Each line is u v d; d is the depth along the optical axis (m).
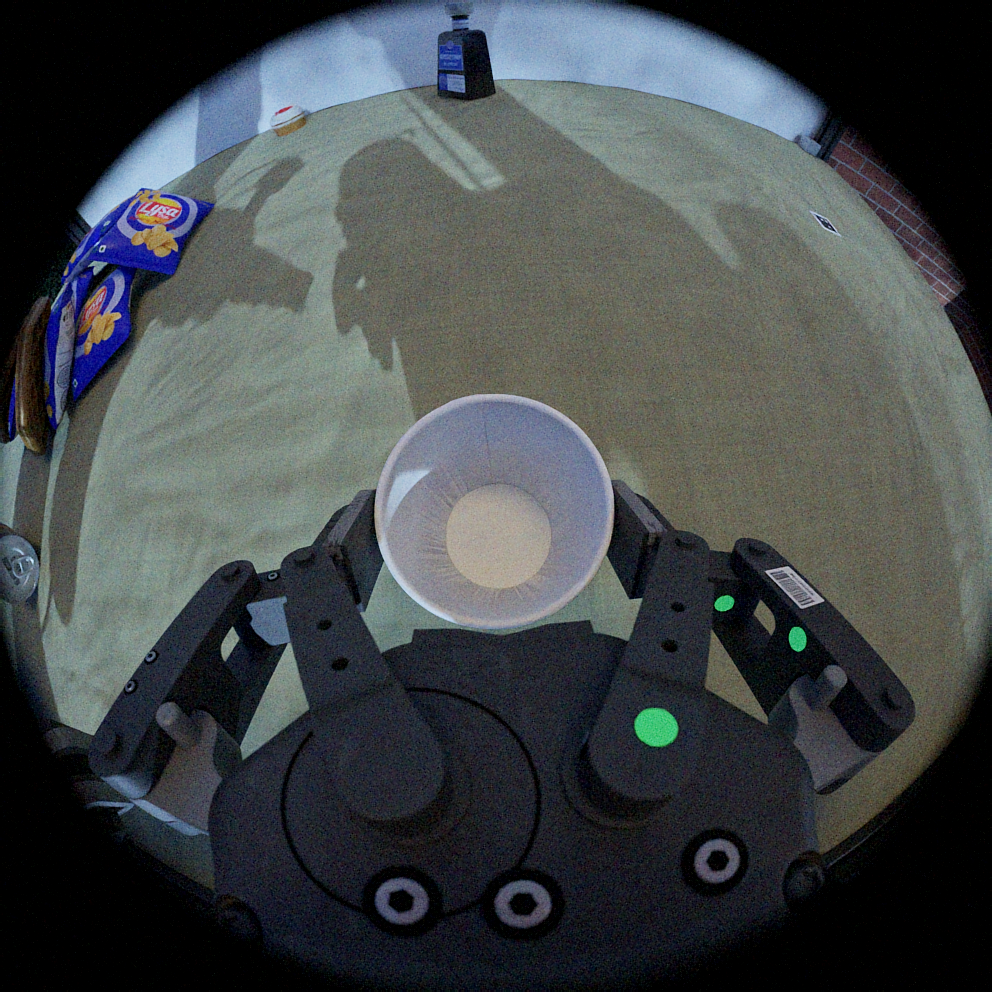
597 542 0.104
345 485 0.187
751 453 0.188
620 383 0.198
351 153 0.287
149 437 0.200
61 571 0.175
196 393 0.206
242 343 0.215
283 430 0.196
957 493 0.178
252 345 0.213
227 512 0.185
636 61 0.301
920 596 0.159
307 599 0.055
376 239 0.235
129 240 0.188
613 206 0.243
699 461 0.187
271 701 0.159
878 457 0.187
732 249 0.233
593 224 0.235
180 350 0.219
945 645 0.145
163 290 0.245
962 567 0.160
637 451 0.189
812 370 0.203
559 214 0.238
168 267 0.241
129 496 0.189
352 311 0.216
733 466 0.186
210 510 0.185
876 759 0.131
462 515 0.174
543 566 0.165
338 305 0.218
